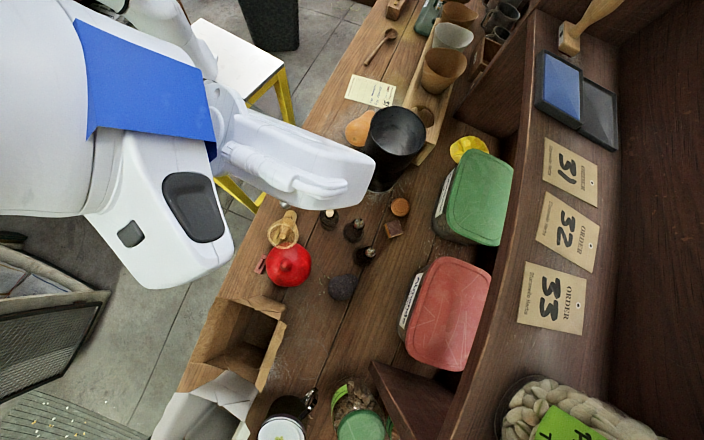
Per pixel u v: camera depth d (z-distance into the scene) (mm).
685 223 204
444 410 342
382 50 729
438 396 404
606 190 269
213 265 101
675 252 203
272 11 1383
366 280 560
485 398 200
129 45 78
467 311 441
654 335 195
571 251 242
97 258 1273
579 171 269
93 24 71
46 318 904
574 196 261
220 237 109
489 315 226
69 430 1057
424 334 425
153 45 91
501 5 735
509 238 245
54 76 60
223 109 150
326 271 558
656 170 240
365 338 529
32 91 58
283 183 111
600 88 308
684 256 197
